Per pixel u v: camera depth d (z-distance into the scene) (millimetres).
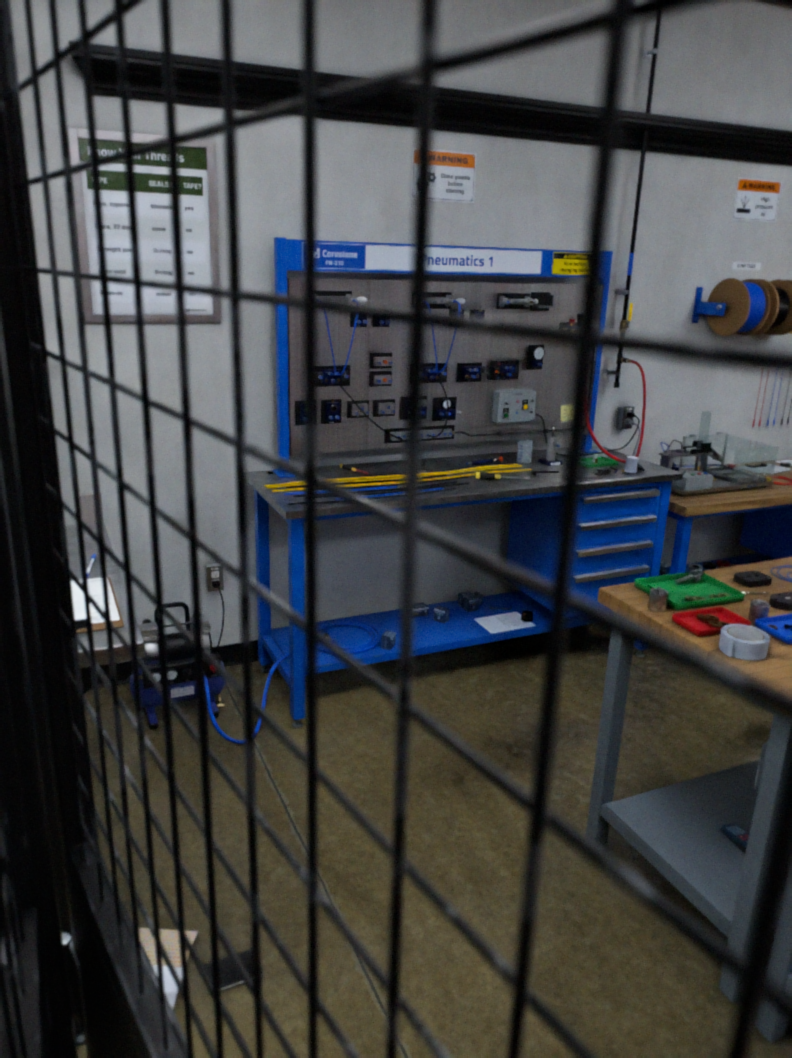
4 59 524
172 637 3228
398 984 242
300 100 213
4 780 614
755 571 2464
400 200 3403
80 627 1817
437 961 2182
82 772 695
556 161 3637
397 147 3331
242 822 2694
